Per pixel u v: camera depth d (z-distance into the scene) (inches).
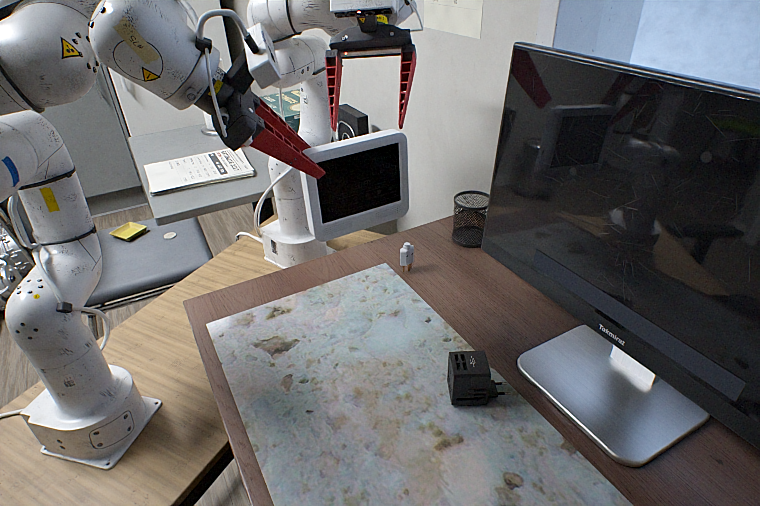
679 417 25.68
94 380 27.21
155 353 35.88
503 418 26.37
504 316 33.54
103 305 54.67
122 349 36.36
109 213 112.01
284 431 26.17
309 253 43.43
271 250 44.48
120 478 27.55
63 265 26.20
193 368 34.47
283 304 35.29
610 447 24.35
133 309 82.19
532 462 24.13
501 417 26.42
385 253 40.72
